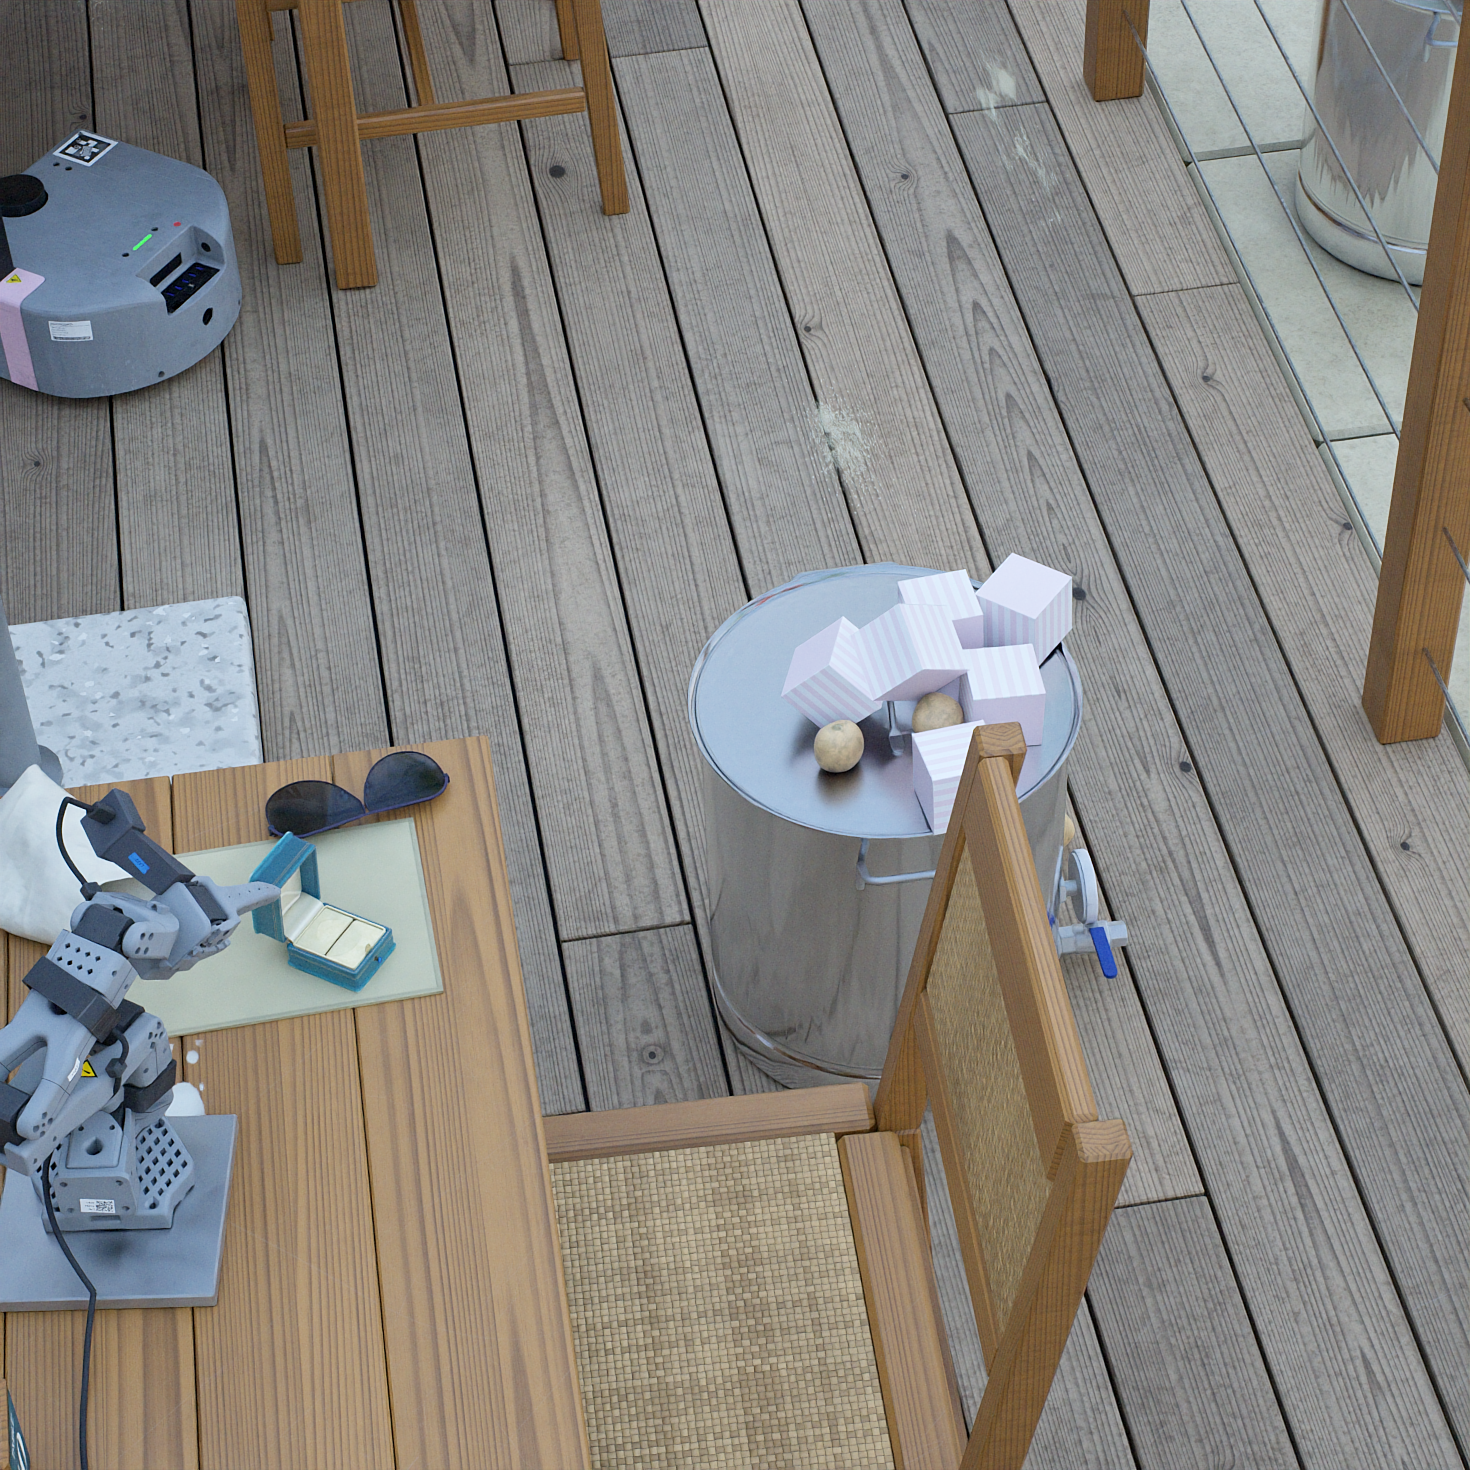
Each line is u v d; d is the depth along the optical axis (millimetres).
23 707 3473
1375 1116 3259
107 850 2231
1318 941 3425
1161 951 3422
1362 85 4056
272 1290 2233
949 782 2943
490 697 3725
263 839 2535
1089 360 4124
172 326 4074
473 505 3963
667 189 4413
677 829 3569
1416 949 3413
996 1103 2368
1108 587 3823
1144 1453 2993
